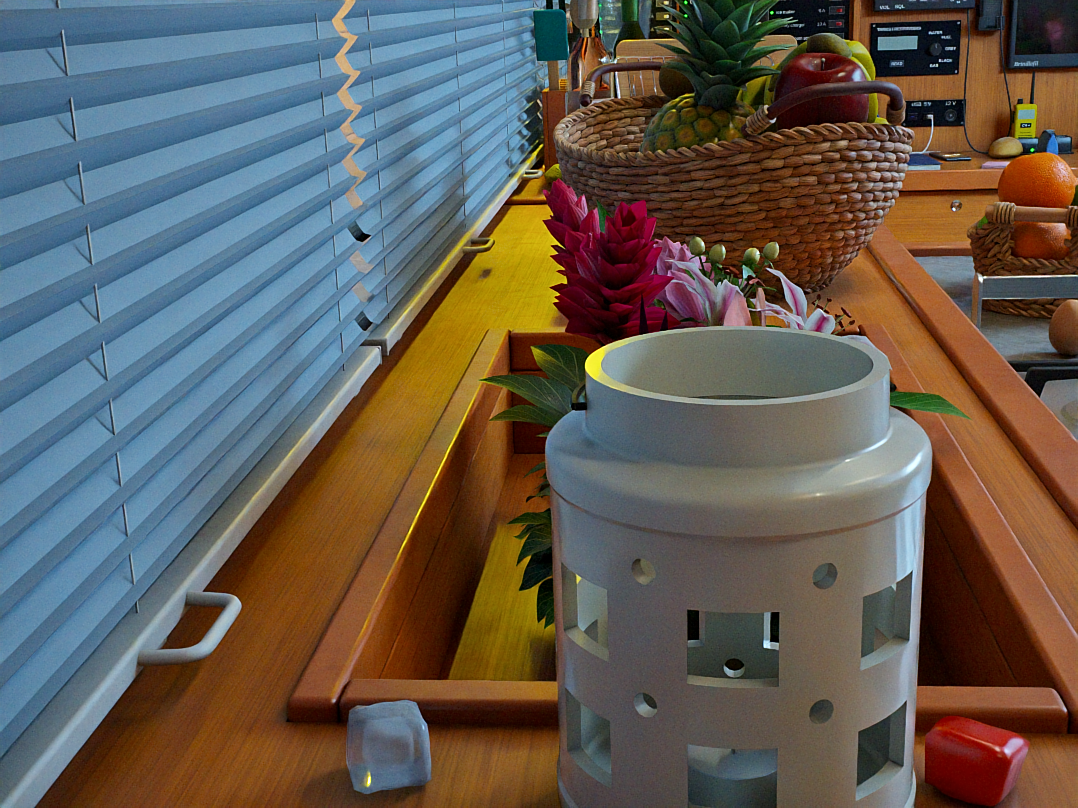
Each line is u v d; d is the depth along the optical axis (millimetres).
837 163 1190
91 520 554
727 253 1242
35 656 522
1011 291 1317
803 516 390
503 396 1130
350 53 1041
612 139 1553
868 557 404
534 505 1079
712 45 1217
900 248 1496
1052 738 538
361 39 1037
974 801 491
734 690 407
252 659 627
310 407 903
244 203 752
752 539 392
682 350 482
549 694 566
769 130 1347
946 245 1907
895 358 1048
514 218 1828
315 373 920
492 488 1058
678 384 485
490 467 1047
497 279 1441
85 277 544
